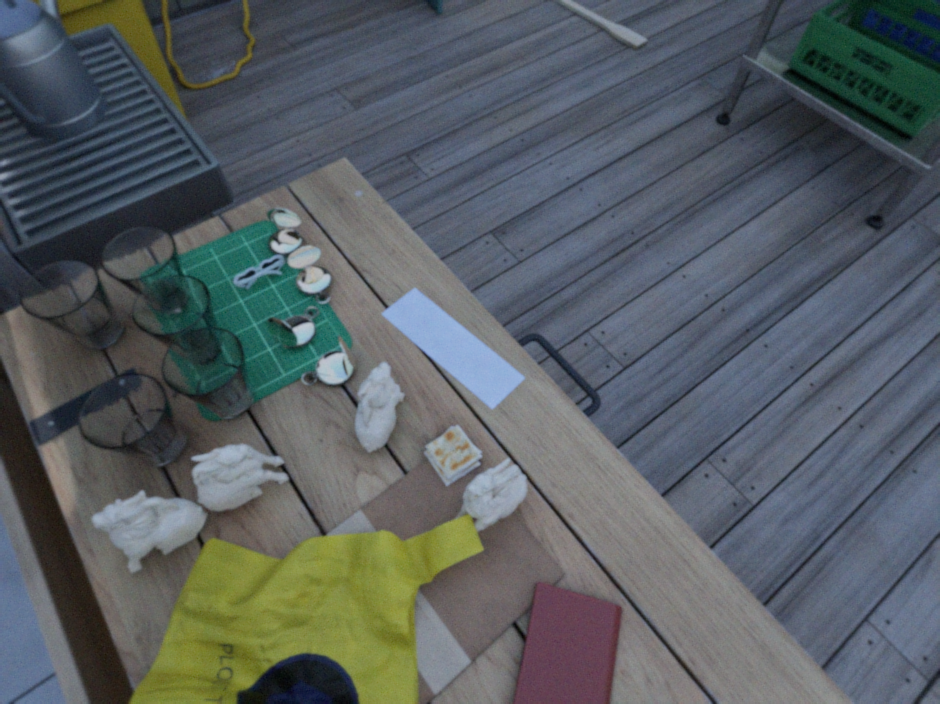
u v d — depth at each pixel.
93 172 1.142
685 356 1.530
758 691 0.613
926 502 1.337
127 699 0.723
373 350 0.822
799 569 1.263
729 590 0.665
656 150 1.950
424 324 0.846
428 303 0.866
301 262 0.869
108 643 0.762
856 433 1.424
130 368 0.800
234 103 2.037
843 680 1.146
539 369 0.811
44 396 0.776
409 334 0.837
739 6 2.428
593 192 1.841
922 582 1.245
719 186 1.866
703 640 0.637
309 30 2.277
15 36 1.037
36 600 0.699
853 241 1.753
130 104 1.250
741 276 1.674
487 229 1.751
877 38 1.851
